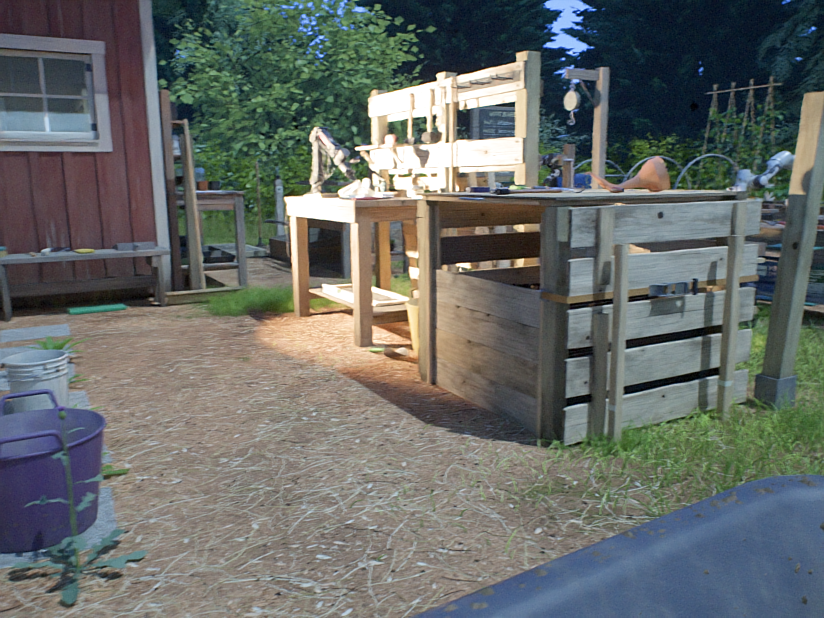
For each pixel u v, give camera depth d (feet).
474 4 61.865
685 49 55.185
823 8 47.071
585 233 7.973
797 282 9.466
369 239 13.270
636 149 58.445
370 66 43.323
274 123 49.436
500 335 9.399
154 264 17.777
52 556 6.105
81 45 17.521
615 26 61.090
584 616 1.786
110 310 17.557
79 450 6.229
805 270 9.508
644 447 7.812
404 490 7.244
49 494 6.099
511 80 12.058
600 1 60.085
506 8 61.521
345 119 45.698
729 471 7.203
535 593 1.771
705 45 54.079
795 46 51.041
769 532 2.210
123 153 18.434
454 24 63.032
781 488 2.343
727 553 2.094
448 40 62.422
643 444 8.501
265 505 7.025
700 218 8.862
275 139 44.051
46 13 17.116
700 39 53.607
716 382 9.529
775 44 50.152
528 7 62.915
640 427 9.090
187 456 8.289
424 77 61.654
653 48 61.977
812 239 9.473
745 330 9.675
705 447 7.636
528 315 8.821
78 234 18.165
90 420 6.994
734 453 7.619
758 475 7.368
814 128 9.247
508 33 60.392
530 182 12.210
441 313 10.713
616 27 60.958
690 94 53.881
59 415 5.513
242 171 44.984
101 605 5.398
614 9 59.128
